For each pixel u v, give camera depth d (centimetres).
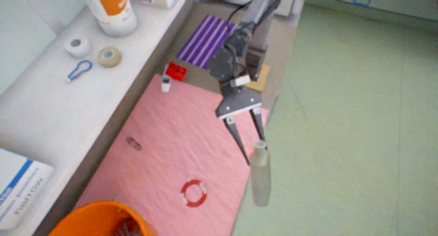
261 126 62.3
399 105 205.6
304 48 235.4
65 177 47.2
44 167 44.3
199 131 98.8
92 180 90.0
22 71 57.8
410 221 164.7
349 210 167.8
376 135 193.2
